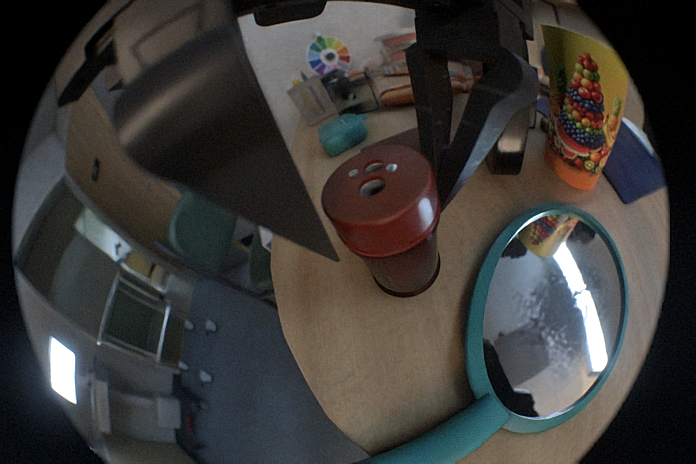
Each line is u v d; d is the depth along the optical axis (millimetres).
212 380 922
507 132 79
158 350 695
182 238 384
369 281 124
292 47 574
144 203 853
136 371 645
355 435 66
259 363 892
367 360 94
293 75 688
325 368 100
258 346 966
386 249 63
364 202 59
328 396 88
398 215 51
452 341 80
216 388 869
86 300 738
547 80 147
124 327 1227
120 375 467
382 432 63
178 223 382
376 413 72
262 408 703
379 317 107
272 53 579
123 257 3071
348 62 588
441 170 69
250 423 651
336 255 69
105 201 700
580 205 64
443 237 116
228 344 1065
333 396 87
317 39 479
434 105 60
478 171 130
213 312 1331
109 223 863
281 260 173
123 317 1278
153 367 833
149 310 1771
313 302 133
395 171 62
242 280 1380
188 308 1564
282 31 499
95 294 926
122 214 851
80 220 1603
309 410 638
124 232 1018
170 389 856
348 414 77
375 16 469
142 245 1164
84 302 693
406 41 413
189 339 1283
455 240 111
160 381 814
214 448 530
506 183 111
